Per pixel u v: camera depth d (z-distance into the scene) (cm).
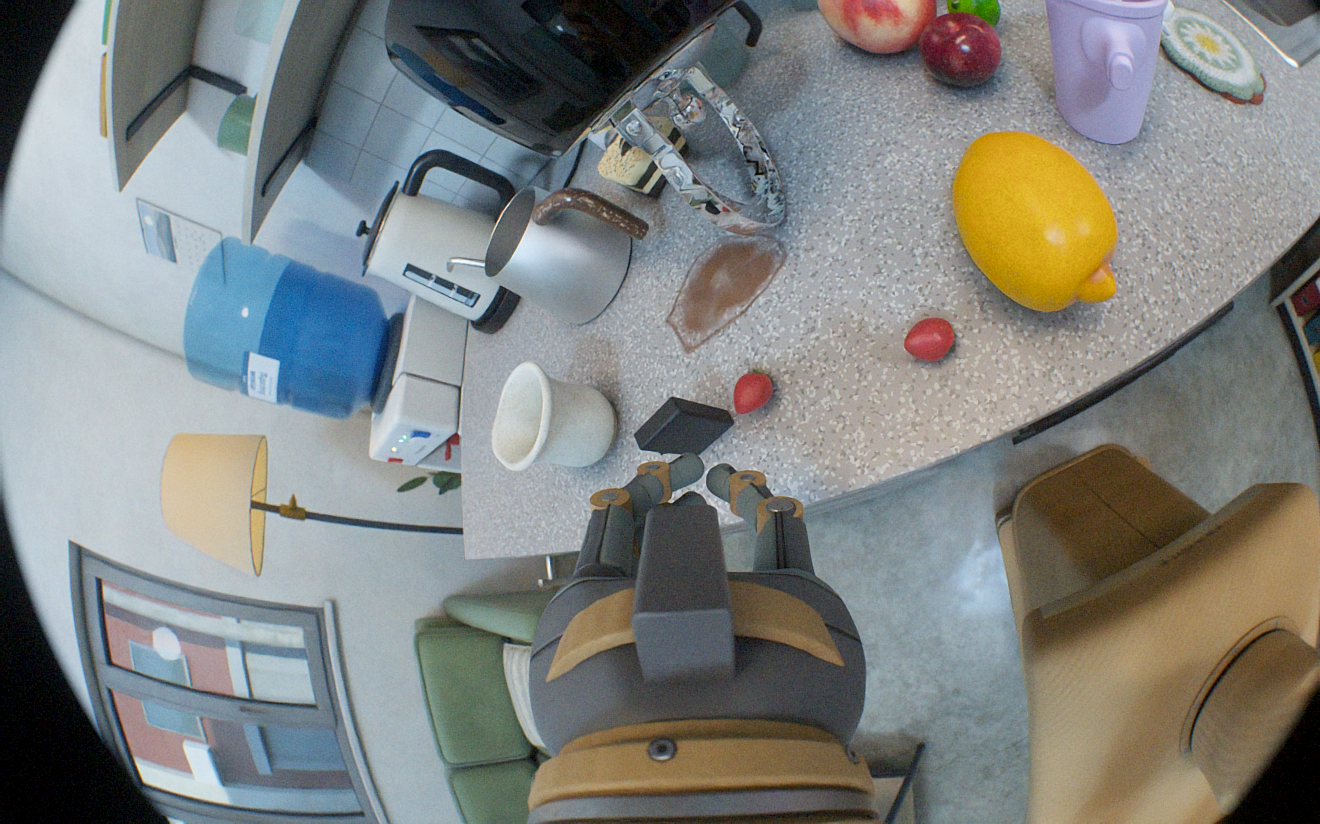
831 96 28.0
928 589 80.8
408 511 129.4
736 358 27.6
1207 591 7.5
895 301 21.5
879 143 24.3
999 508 76.2
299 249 58.9
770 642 6.0
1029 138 12.1
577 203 28.4
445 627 104.7
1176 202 10.5
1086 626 14.4
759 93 33.4
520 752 86.4
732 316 28.7
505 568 151.5
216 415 75.0
